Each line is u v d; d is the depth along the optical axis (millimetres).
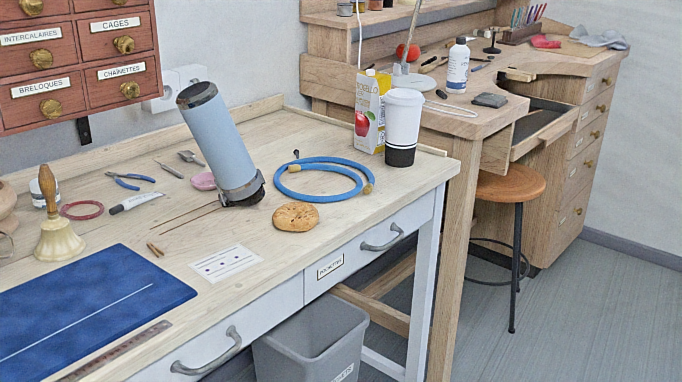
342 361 1587
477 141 1532
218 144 1104
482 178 2102
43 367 764
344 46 1670
